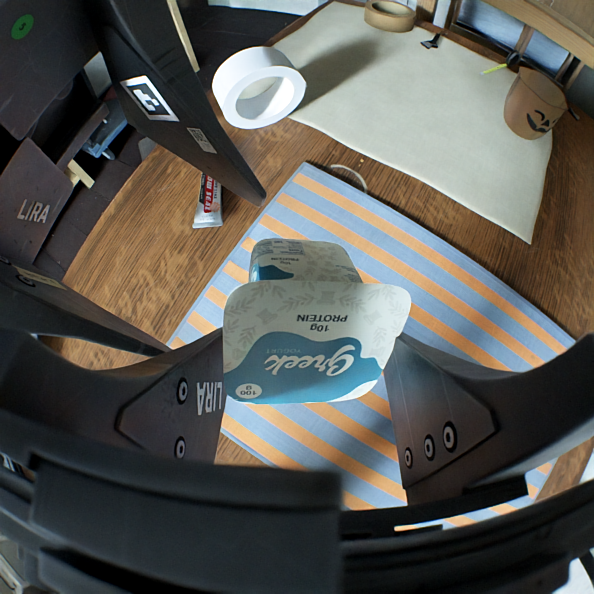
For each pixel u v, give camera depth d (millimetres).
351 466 293
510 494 58
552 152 383
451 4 558
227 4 1893
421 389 92
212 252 360
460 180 370
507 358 310
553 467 273
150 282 355
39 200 94
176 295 349
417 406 95
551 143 387
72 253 1363
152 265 360
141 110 100
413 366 100
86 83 89
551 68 697
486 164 376
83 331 84
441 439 76
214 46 1718
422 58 438
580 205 358
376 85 417
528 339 313
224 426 309
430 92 413
